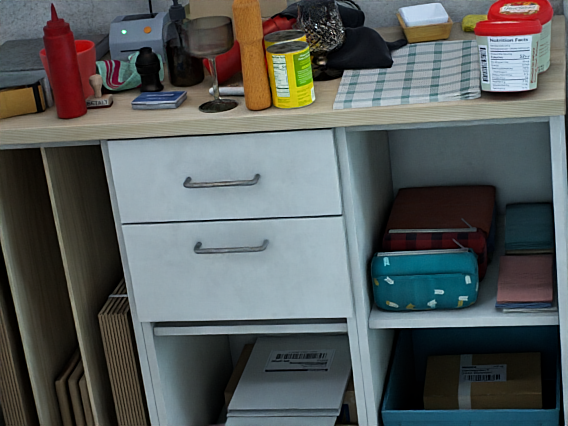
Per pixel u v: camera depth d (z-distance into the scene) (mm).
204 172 2468
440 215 2776
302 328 2590
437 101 2347
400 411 2625
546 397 2982
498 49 2278
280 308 2548
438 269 2532
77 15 2976
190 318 2592
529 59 2286
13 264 2698
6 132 2499
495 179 2925
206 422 2988
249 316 2567
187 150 2457
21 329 2731
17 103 2554
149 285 2580
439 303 2556
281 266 2513
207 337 3022
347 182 2446
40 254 2832
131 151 2478
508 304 2528
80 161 2745
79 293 2711
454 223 2732
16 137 2499
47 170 2582
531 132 2870
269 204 2469
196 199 2492
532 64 2293
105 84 2640
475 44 2591
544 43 2393
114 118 2480
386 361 2781
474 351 3058
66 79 2479
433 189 2913
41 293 2830
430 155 2931
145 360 2670
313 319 2600
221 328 2623
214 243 2520
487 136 2891
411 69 2518
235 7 2353
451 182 2946
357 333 2562
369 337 2582
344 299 2516
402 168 2954
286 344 3124
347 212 2469
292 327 2593
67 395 2881
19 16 3002
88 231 2774
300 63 2383
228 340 3195
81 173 2748
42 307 2832
